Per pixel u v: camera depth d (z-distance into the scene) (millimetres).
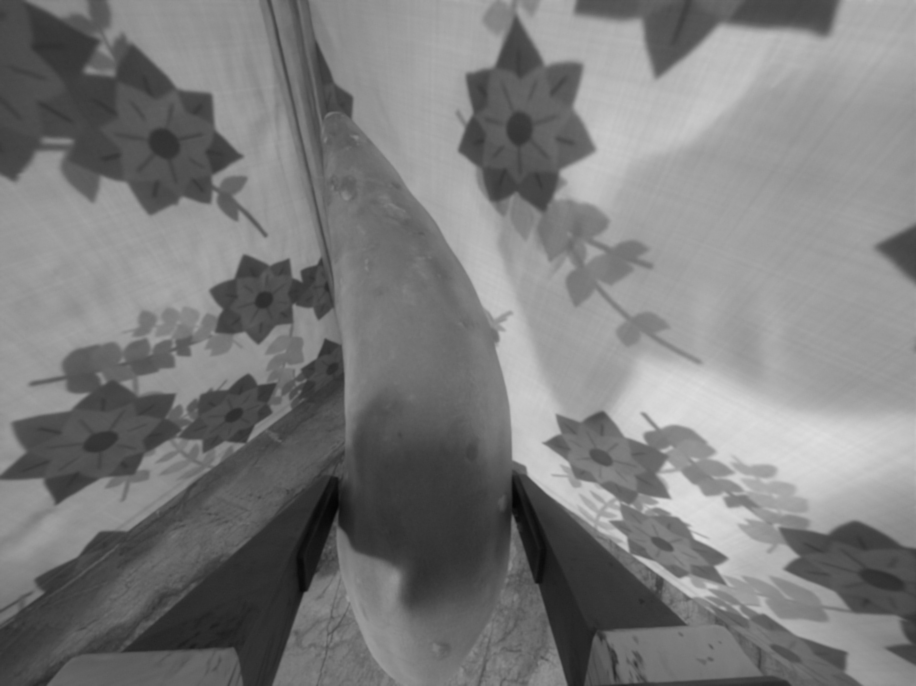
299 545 88
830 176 117
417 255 105
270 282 293
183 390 279
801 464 177
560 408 266
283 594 78
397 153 225
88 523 271
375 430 94
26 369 198
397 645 98
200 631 63
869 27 97
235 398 323
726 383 178
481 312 113
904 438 145
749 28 110
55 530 254
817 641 238
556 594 83
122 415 251
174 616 66
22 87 152
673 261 161
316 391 411
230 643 62
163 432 283
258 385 337
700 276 158
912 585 177
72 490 249
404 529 92
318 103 234
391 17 178
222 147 220
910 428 142
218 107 209
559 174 171
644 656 59
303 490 335
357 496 101
